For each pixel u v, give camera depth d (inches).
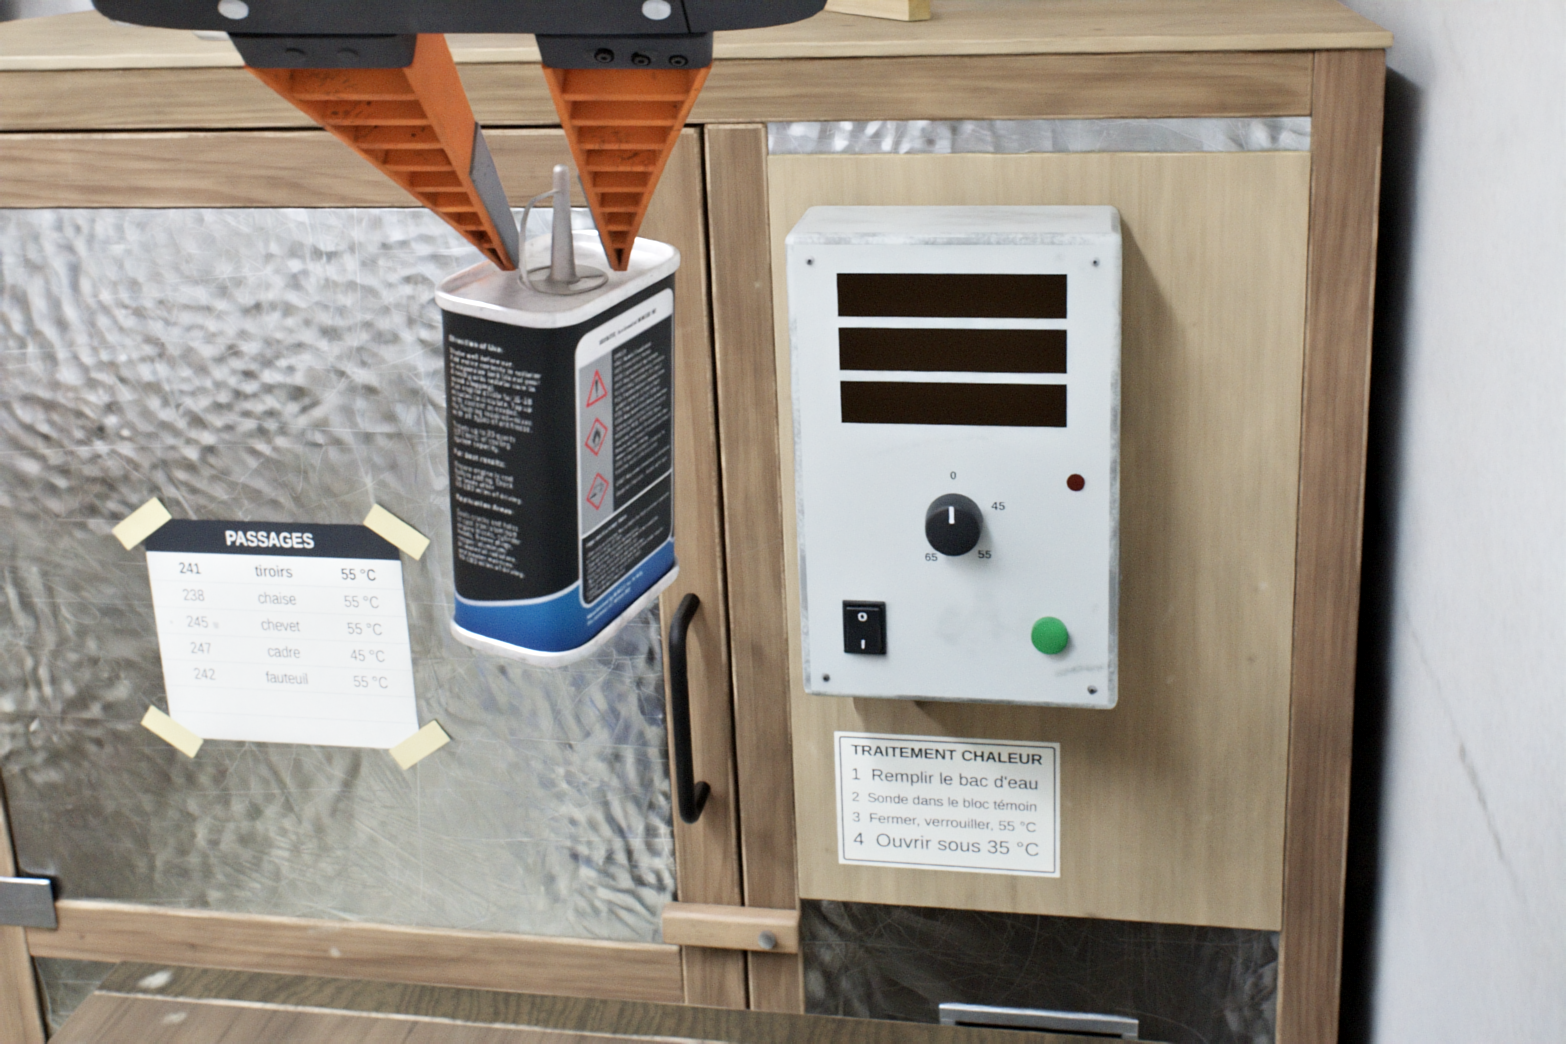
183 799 46.19
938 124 37.97
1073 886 42.09
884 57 37.65
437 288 17.34
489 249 17.80
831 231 35.67
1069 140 37.58
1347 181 36.66
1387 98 42.01
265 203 41.04
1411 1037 38.47
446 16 12.88
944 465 36.30
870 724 41.85
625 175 16.25
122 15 13.07
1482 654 31.84
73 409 43.59
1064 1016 43.29
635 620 42.49
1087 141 37.52
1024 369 35.44
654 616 42.38
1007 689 37.41
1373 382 43.85
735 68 38.24
